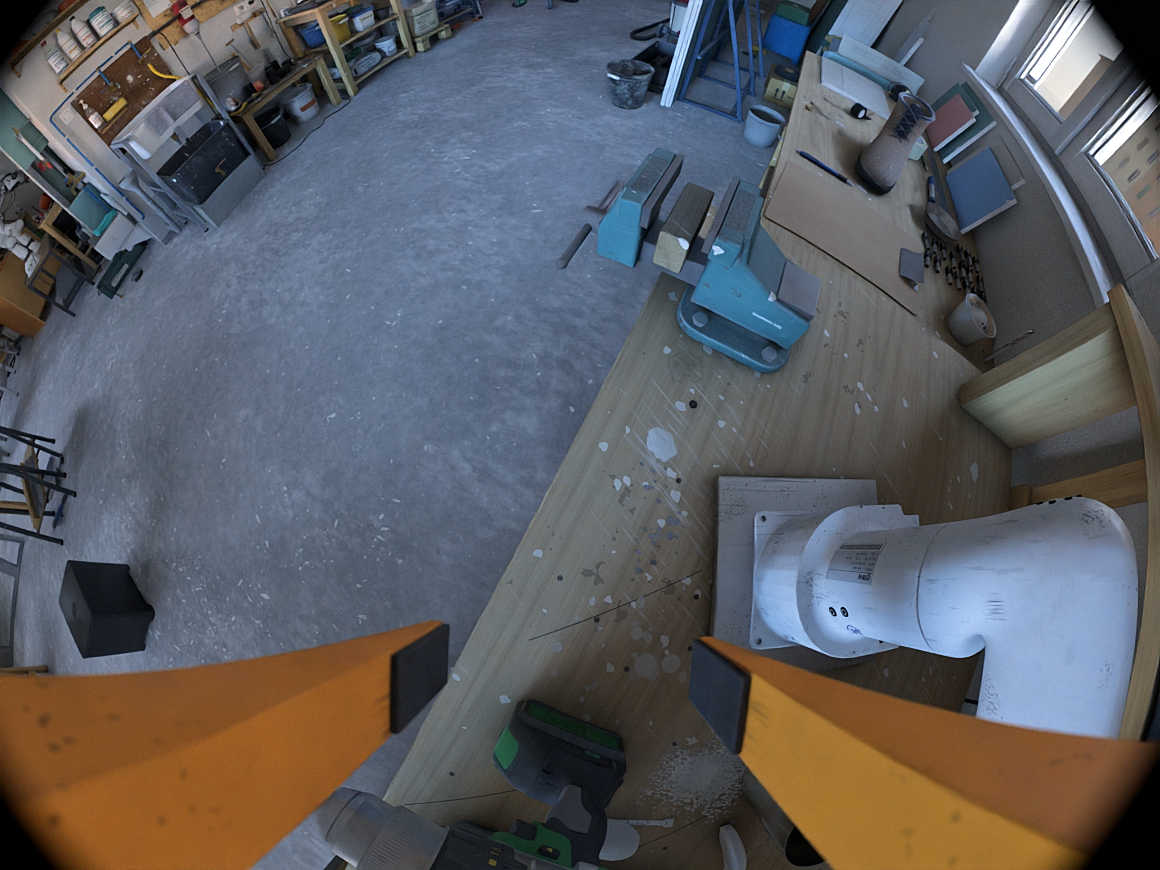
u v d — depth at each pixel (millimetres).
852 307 410
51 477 1208
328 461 1240
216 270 1552
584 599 324
